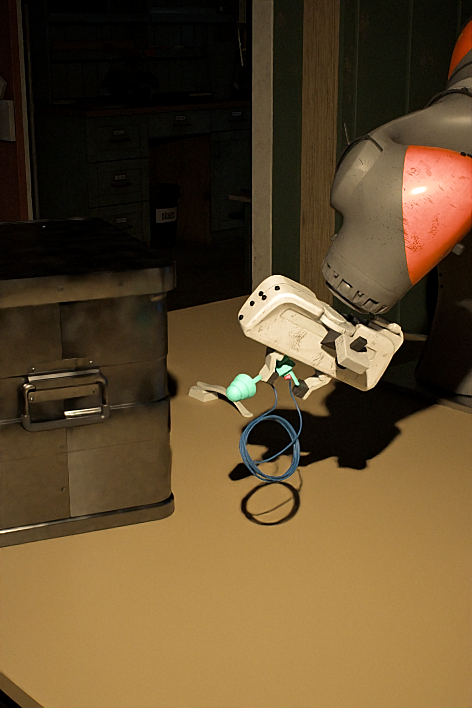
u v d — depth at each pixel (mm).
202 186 7222
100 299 1366
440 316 1969
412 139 1313
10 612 1246
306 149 2761
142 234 6862
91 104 6664
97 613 1244
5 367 1343
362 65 2655
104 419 1395
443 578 1320
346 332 1294
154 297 1393
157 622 1225
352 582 1311
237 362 2162
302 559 1368
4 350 1336
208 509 1509
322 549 1394
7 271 1360
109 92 7157
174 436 1776
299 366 2136
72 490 1420
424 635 1197
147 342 1405
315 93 2703
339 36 2616
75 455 1408
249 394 1292
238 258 6885
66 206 6727
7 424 1361
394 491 1565
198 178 7235
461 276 1911
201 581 1315
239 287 6130
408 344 2280
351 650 1169
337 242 1269
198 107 6918
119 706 1074
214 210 7231
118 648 1174
